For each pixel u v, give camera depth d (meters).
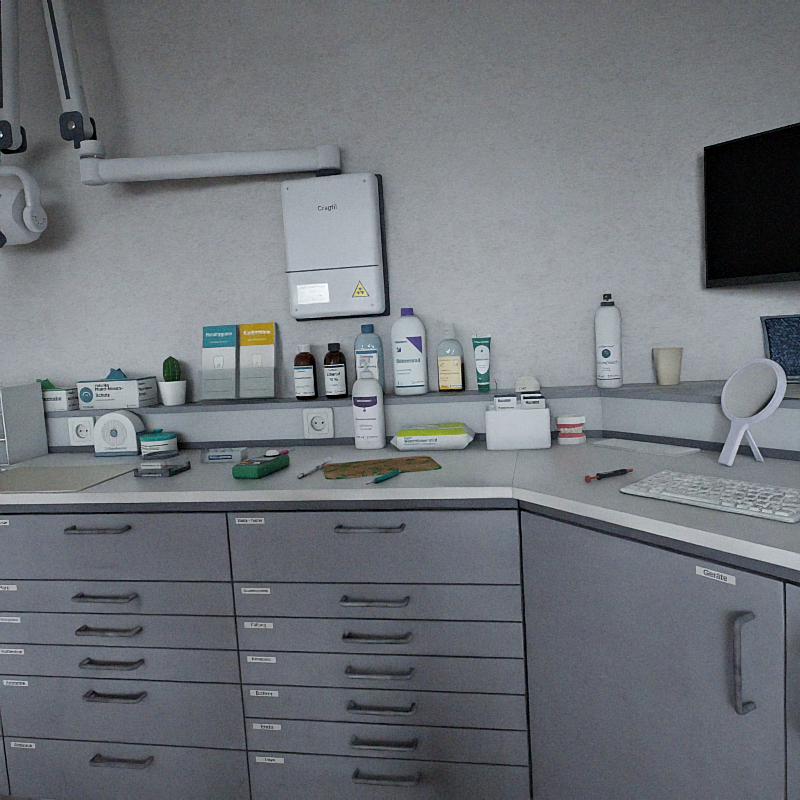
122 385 2.063
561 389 1.865
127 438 1.972
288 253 1.958
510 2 1.867
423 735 1.463
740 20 1.773
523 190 1.913
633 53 1.826
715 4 1.779
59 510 1.566
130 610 1.557
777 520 1.039
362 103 1.966
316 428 1.950
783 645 0.956
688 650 1.082
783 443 1.438
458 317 1.982
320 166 1.919
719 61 1.791
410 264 1.990
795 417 1.413
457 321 1.984
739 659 0.971
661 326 1.886
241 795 1.557
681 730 1.109
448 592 1.420
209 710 1.548
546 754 1.381
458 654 1.430
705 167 1.742
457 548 1.406
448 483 1.409
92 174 1.906
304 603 1.480
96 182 1.920
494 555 1.394
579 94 1.860
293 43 1.983
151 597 1.544
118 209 2.133
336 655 1.479
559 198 1.898
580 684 1.283
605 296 1.820
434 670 1.443
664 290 1.875
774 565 0.957
